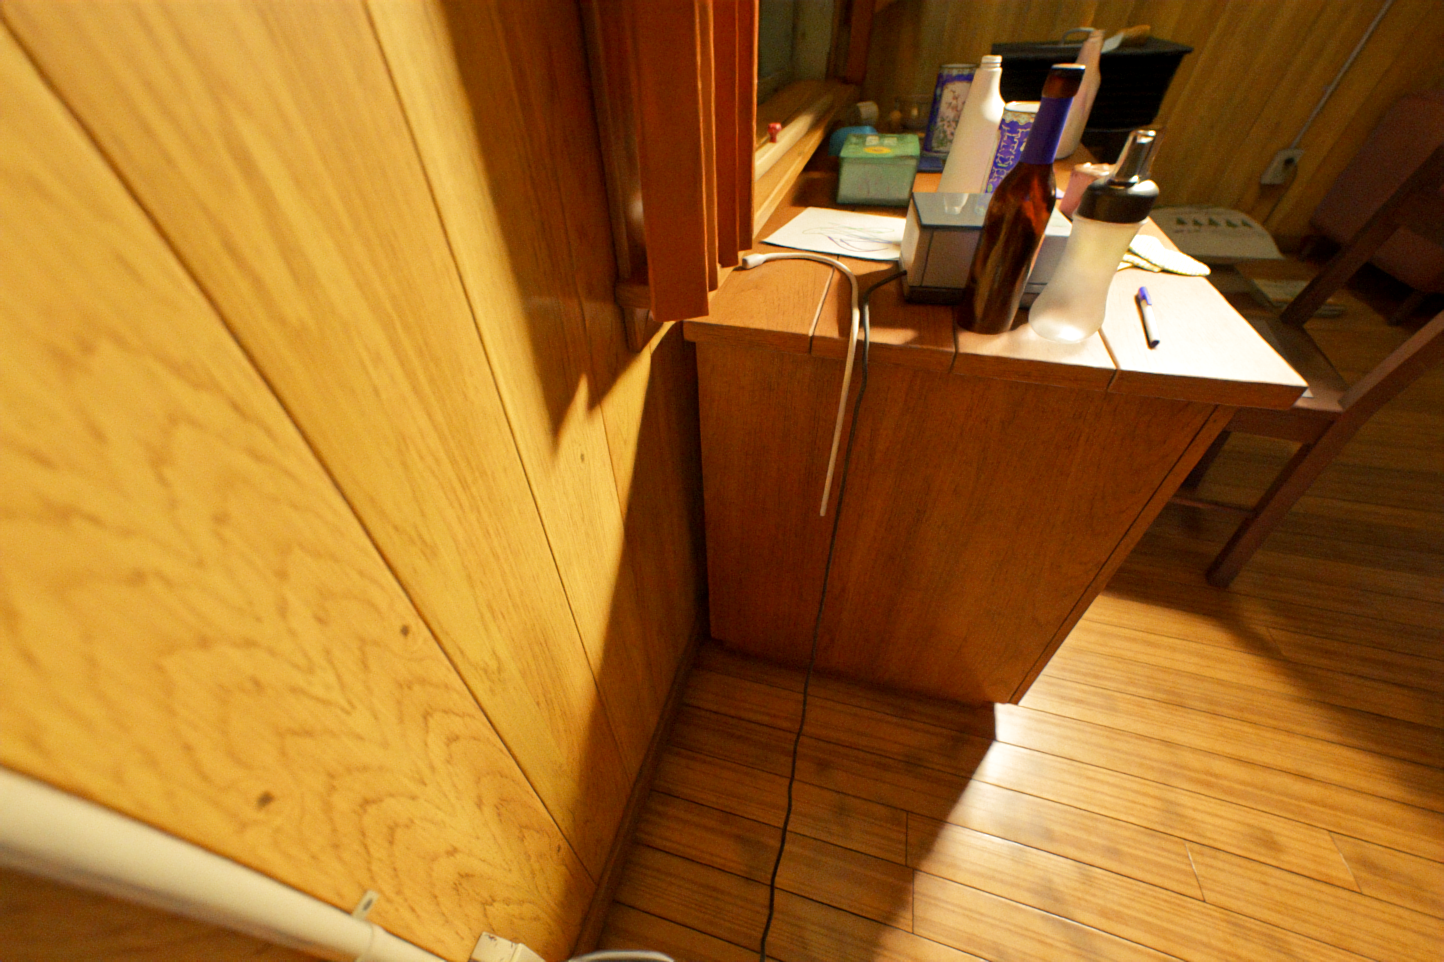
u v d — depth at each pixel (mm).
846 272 735
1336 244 2666
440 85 299
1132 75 1953
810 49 1582
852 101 2446
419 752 374
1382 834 919
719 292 705
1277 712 1059
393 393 301
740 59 489
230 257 218
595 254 488
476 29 317
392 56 270
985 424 652
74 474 187
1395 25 2239
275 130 226
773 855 893
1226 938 820
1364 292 2374
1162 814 932
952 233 609
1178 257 742
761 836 913
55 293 177
